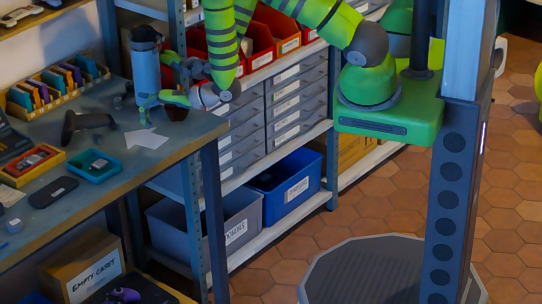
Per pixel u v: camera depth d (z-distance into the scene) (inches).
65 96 101.02
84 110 100.19
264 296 131.11
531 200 154.42
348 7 84.05
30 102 97.23
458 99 93.76
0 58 96.48
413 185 155.42
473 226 111.22
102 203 87.70
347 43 84.62
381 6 136.43
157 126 97.94
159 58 100.04
